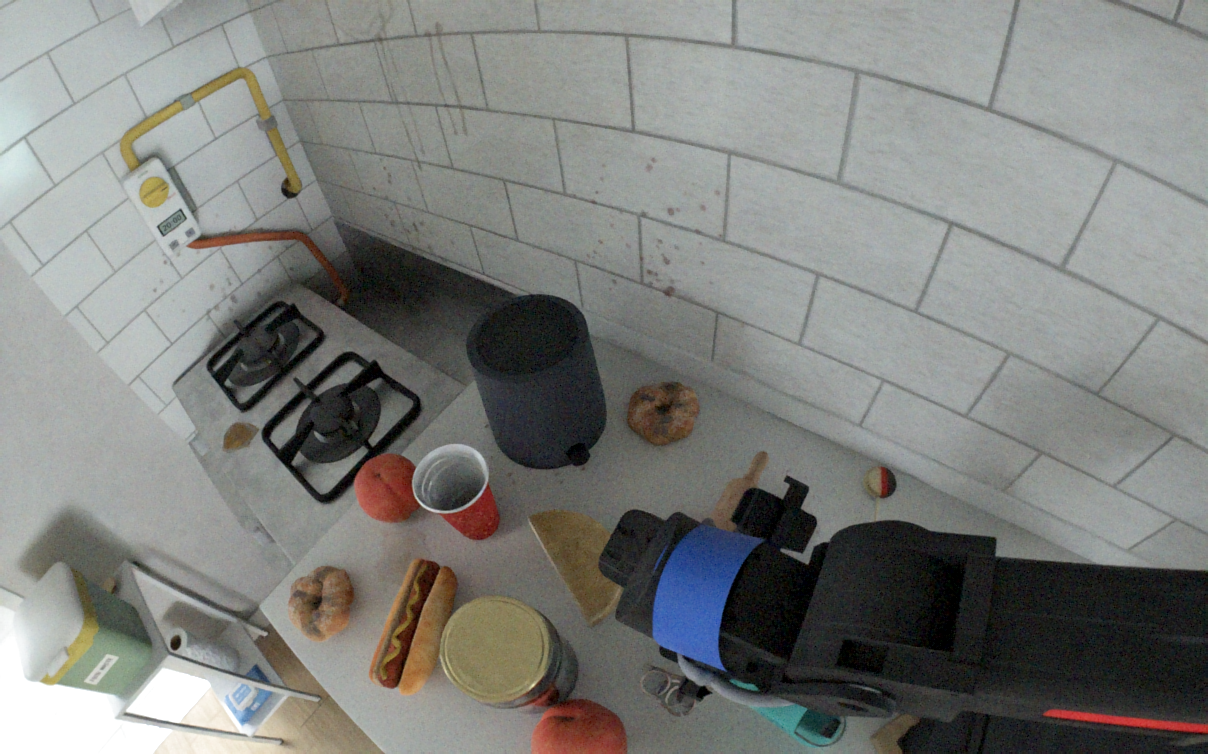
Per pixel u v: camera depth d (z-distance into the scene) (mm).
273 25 666
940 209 333
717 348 613
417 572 494
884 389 490
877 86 301
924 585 145
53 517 662
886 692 137
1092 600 106
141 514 853
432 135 647
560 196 591
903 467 535
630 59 408
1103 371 304
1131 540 361
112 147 585
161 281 761
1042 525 437
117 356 723
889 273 402
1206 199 179
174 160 694
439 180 712
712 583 190
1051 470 397
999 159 275
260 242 922
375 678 415
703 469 586
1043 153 250
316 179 973
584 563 497
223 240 811
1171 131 176
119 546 813
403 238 910
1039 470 408
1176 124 171
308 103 777
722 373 630
